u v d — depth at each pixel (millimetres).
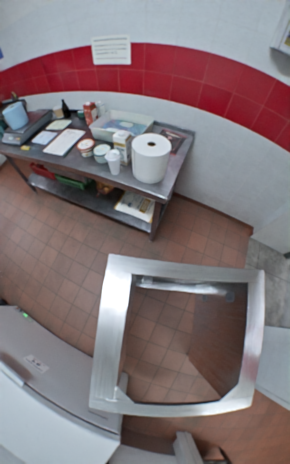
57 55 673
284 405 340
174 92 812
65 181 1573
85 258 1546
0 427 259
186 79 699
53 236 1622
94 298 1403
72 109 1166
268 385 521
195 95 777
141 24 435
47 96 1077
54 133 1066
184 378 1118
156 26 433
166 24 410
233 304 721
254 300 605
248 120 758
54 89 993
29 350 750
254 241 1660
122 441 682
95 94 991
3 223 1666
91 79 864
